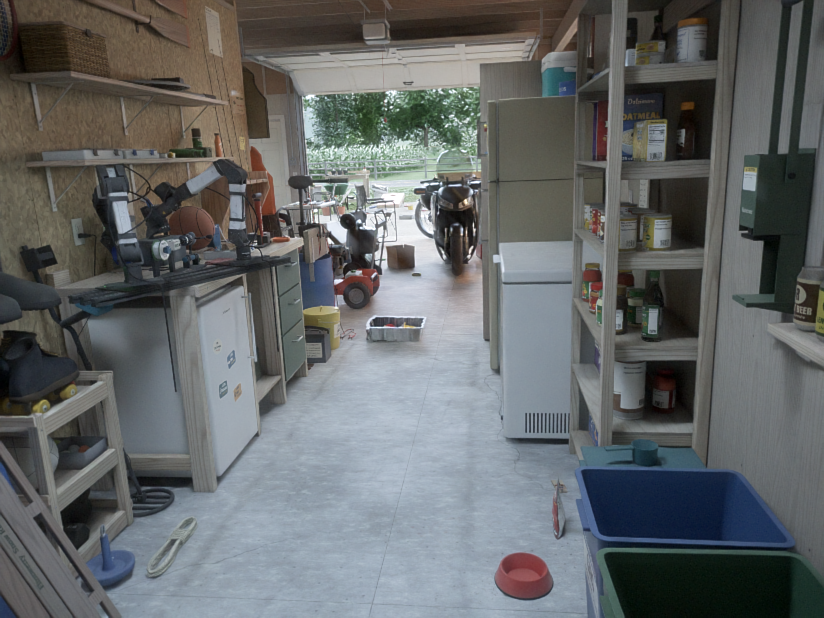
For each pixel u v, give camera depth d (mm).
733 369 1890
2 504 1719
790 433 1540
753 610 1432
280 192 11383
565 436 3047
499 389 3829
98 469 2353
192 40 3958
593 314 2517
